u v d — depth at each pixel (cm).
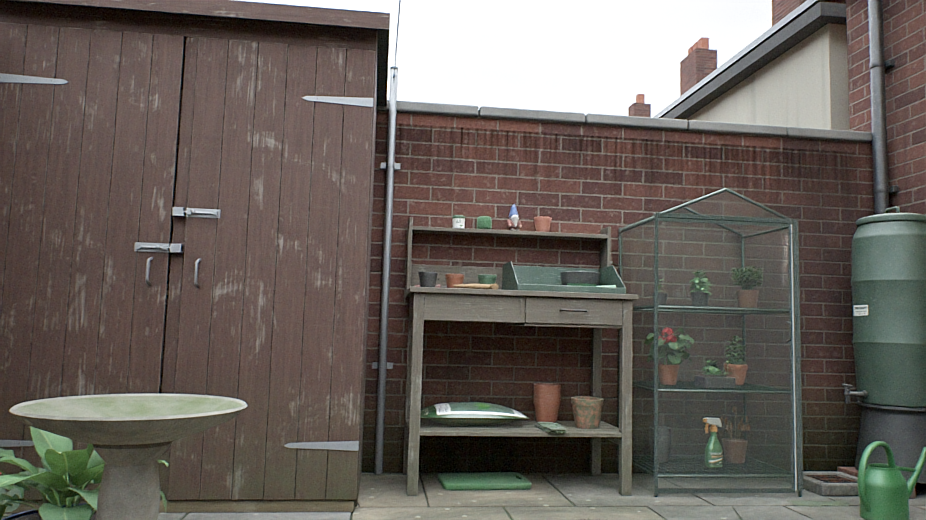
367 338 344.1
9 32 264.9
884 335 329.2
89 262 260.6
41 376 254.8
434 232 347.9
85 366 257.0
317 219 272.6
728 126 375.4
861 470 274.4
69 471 152.1
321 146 275.5
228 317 264.9
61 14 269.2
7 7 267.0
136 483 119.4
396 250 349.9
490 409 313.0
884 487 272.8
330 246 272.2
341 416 266.7
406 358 345.5
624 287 316.9
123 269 261.9
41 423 107.7
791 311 318.6
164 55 271.2
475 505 280.6
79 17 270.0
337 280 271.3
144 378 259.2
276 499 260.9
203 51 273.3
